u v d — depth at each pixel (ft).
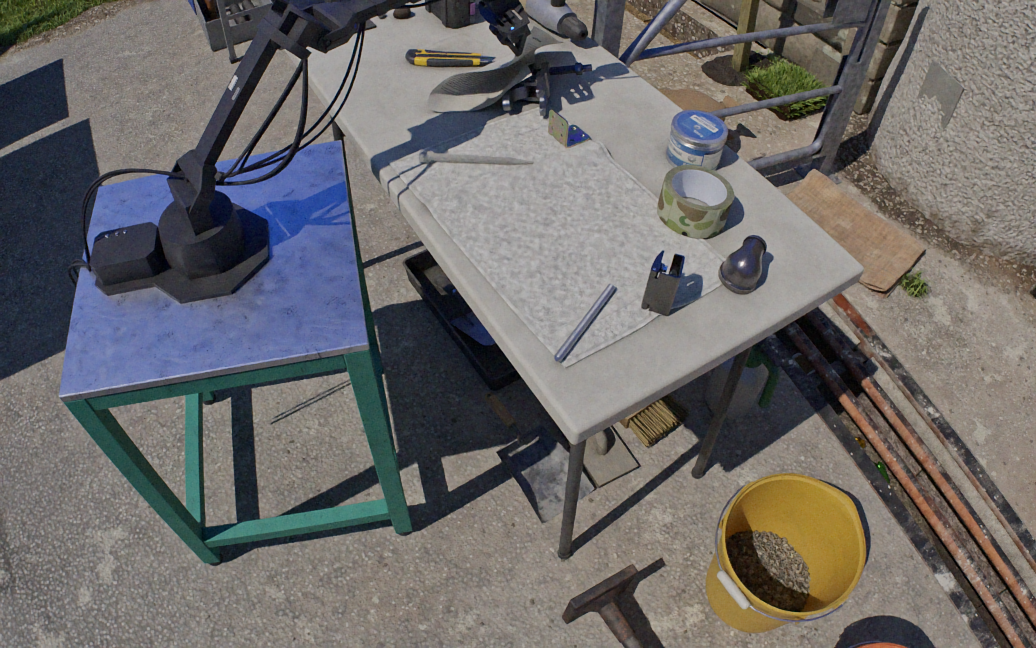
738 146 8.198
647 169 4.061
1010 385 6.153
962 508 5.366
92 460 5.319
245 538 4.618
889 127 7.631
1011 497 5.382
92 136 8.050
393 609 4.777
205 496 5.218
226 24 8.631
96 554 4.811
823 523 4.643
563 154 4.018
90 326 3.310
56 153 7.845
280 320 3.389
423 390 5.943
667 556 5.105
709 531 5.235
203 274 3.491
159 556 4.867
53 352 5.972
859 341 6.520
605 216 3.777
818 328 6.601
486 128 4.219
